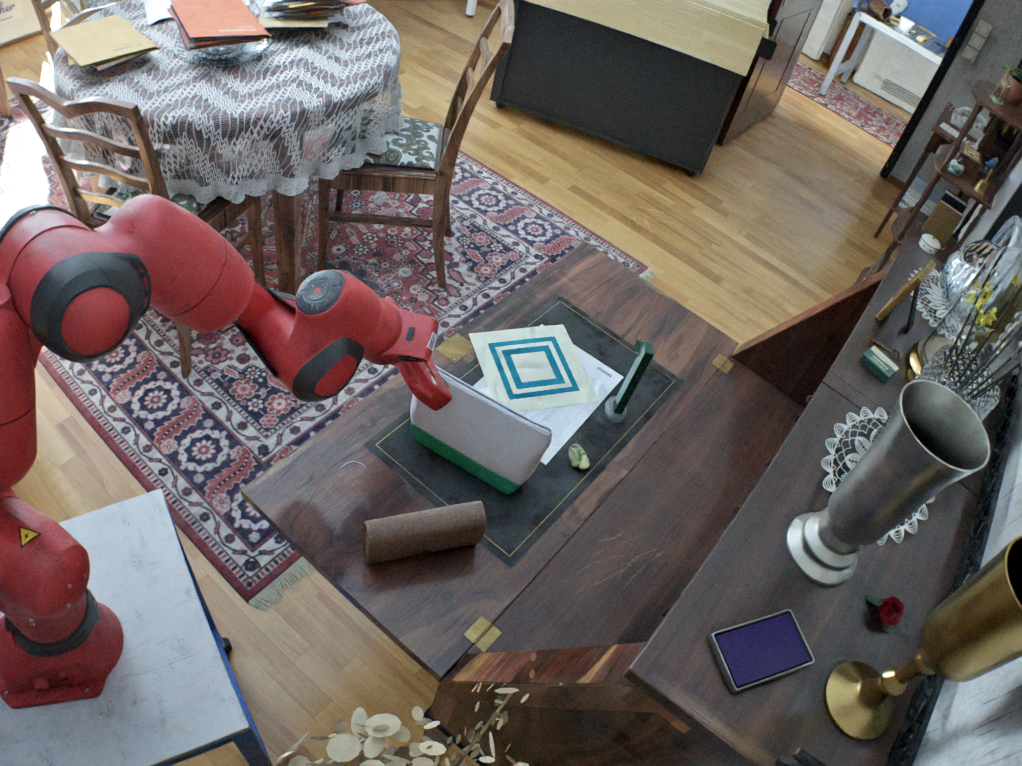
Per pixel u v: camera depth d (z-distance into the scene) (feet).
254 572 6.189
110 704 3.012
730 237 11.052
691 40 10.063
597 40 10.656
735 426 4.842
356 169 7.575
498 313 5.088
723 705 2.071
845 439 2.893
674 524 4.238
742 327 9.683
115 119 5.953
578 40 10.750
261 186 6.785
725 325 9.633
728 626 2.250
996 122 8.507
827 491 2.697
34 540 2.213
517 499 4.143
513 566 3.868
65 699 2.939
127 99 6.052
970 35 11.163
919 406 2.090
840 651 2.256
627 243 10.367
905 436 1.904
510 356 4.835
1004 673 1.844
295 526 3.761
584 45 10.781
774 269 10.752
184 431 6.947
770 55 9.940
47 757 2.767
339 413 7.474
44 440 6.532
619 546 4.072
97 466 6.502
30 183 8.871
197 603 3.443
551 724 2.828
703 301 9.865
